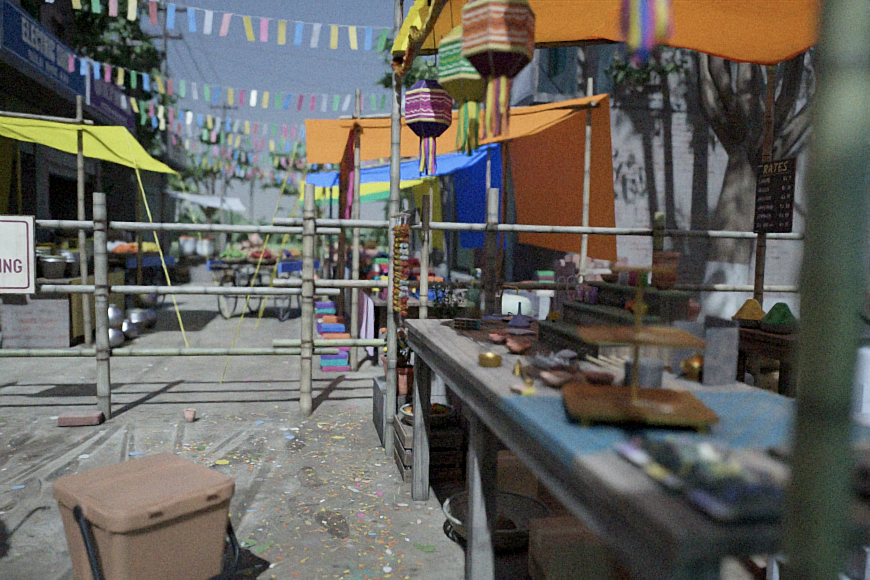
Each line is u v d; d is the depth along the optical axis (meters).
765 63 3.895
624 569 2.232
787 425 1.370
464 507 2.812
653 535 0.887
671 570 0.866
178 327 8.819
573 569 2.205
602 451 1.166
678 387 1.724
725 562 2.539
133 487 1.930
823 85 0.589
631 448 1.135
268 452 3.724
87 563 1.897
